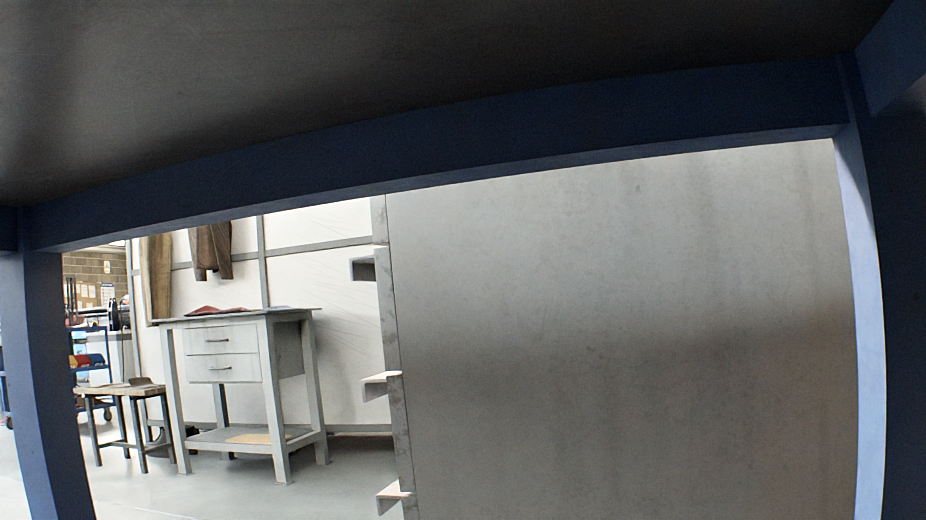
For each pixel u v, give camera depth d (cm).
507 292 56.6
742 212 51.6
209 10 21.0
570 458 54.4
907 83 23.5
